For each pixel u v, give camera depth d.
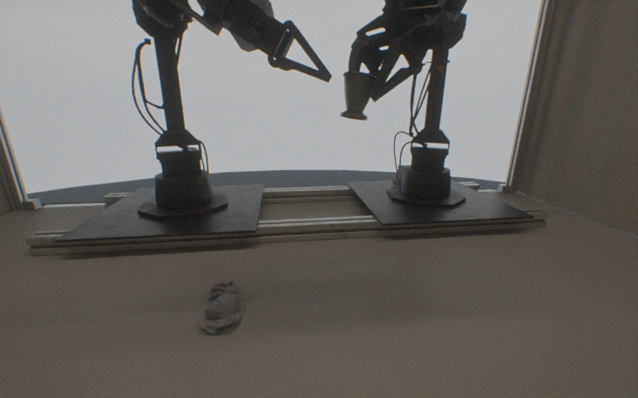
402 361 0.371
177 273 0.557
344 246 0.668
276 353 0.381
